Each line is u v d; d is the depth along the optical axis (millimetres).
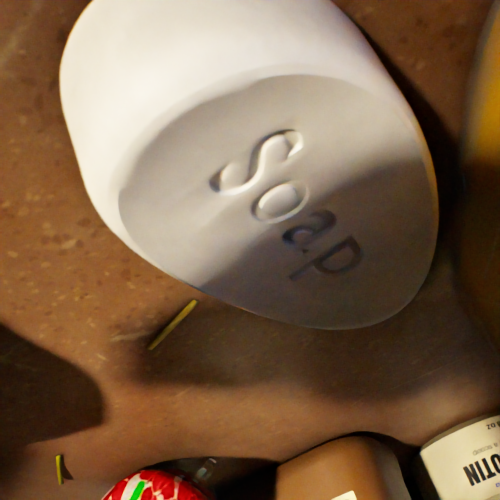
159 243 108
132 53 74
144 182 88
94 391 202
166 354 196
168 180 91
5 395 186
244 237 117
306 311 142
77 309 161
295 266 129
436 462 383
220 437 274
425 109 136
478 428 374
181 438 260
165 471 267
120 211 93
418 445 397
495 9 116
